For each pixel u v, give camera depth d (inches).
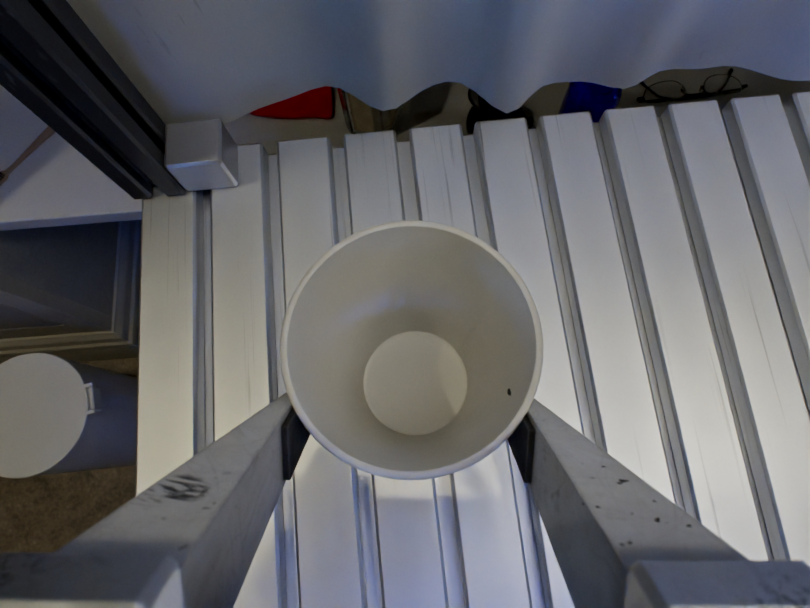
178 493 3.88
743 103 11.71
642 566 2.94
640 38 10.36
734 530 9.46
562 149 11.41
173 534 3.37
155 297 10.56
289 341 5.99
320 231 10.92
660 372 10.38
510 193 11.14
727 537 9.43
